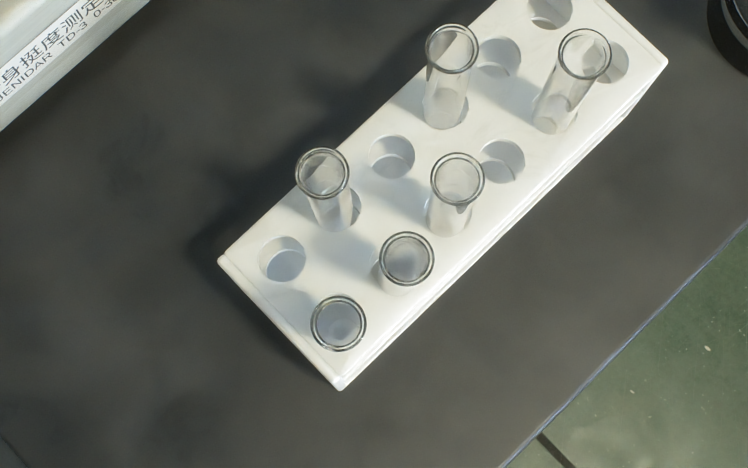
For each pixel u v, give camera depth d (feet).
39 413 1.593
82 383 1.600
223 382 1.599
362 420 1.588
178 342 1.611
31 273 1.632
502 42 1.547
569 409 4.372
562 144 1.410
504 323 1.613
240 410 1.592
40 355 1.609
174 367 1.604
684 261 1.629
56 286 1.628
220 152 1.665
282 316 1.371
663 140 1.664
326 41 1.697
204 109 1.678
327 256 1.384
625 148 1.662
